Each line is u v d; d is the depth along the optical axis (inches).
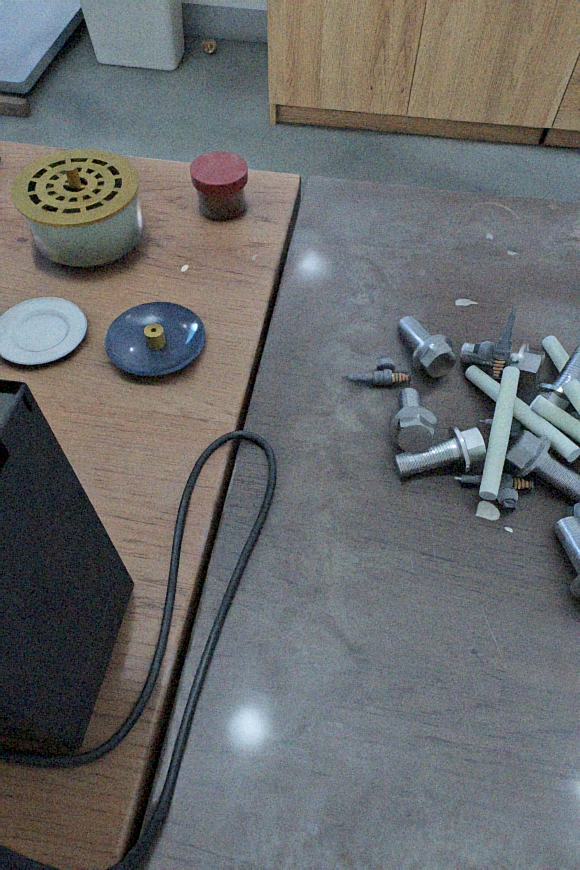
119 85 88.75
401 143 81.17
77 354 18.61
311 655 13.70
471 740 12.78
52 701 10.84
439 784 12.34
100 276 20.54
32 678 9.92
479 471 16.39
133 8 84.75
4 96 83.30
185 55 93.76
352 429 17.13
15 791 12.24
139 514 15.62
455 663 13.63
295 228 22.03
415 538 15.29
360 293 20.17
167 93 87.70
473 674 13.50
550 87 73.48
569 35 69.02
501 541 15.27
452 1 68.17
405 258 21.14
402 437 15.61
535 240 21.69
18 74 85.58
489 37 70.34
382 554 15.05
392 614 14.22
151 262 20.95
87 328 19.21
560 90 73.57
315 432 17.06
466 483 16.18
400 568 14.85
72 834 11.85
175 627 14.02
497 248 21.45
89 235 19.16
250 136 81.90
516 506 15.81
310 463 16.50
